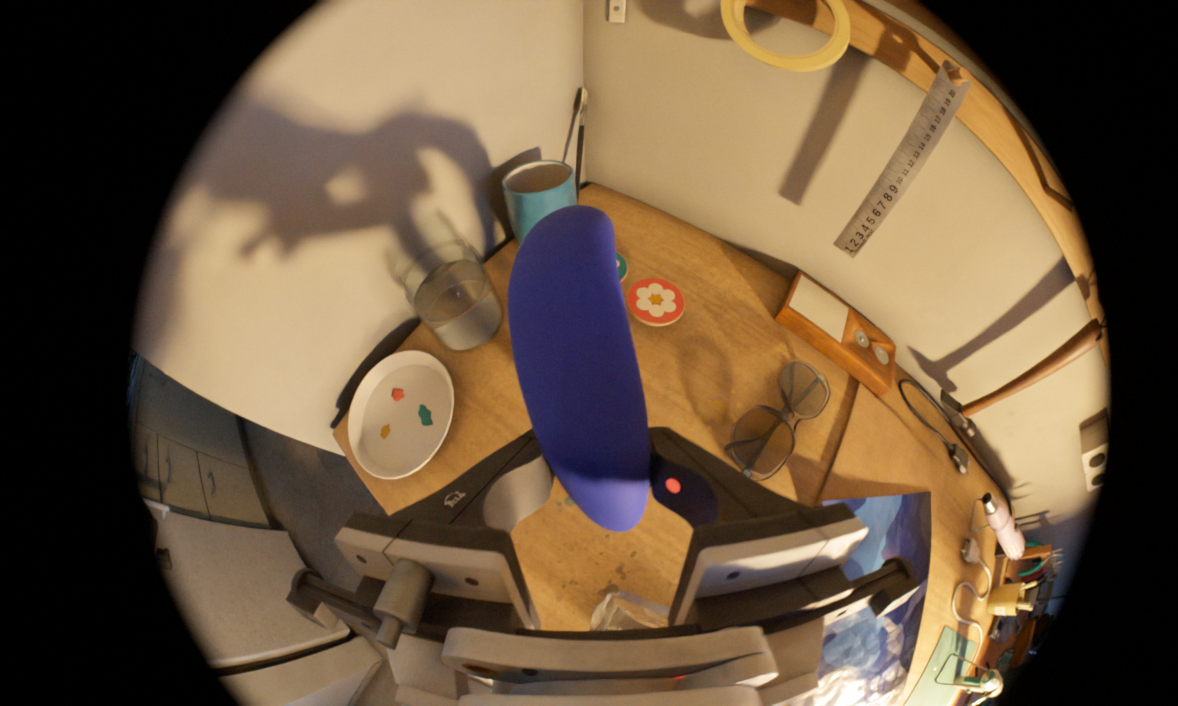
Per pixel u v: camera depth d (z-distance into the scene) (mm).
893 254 227
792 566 54
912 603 197
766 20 113
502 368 286
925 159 111
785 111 188
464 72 155
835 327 295
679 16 145
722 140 255
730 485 85
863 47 80
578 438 88
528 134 270
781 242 317
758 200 292
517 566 59
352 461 241
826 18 76
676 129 272
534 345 87
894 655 174
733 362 300
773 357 305
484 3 102
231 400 125
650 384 286
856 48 88
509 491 92
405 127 157
